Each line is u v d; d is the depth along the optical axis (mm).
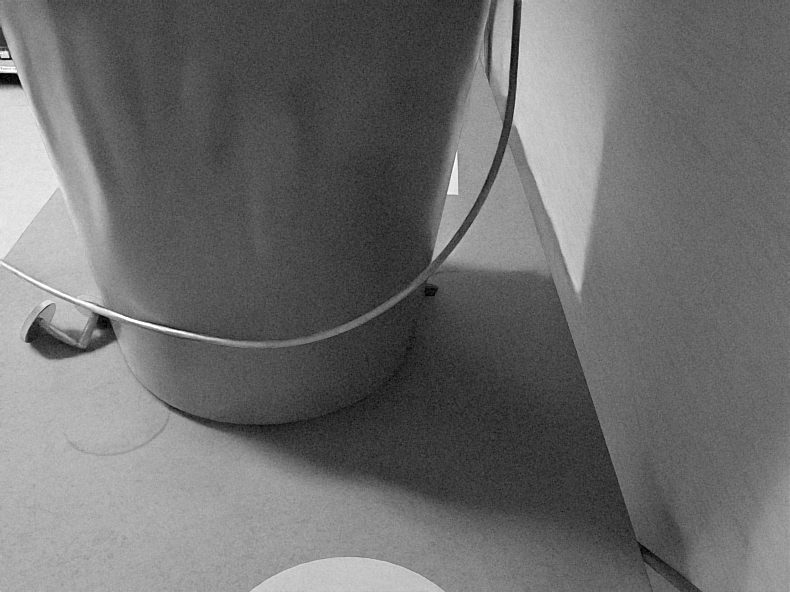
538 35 731
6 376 438
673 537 377
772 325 291
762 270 300
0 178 2564
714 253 343
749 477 304
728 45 334
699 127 363
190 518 363
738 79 324
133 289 360
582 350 551
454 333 492
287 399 398
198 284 341
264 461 395
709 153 351
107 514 362
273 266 335
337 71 281
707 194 352
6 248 2206
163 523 360
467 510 375
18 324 478
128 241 337
